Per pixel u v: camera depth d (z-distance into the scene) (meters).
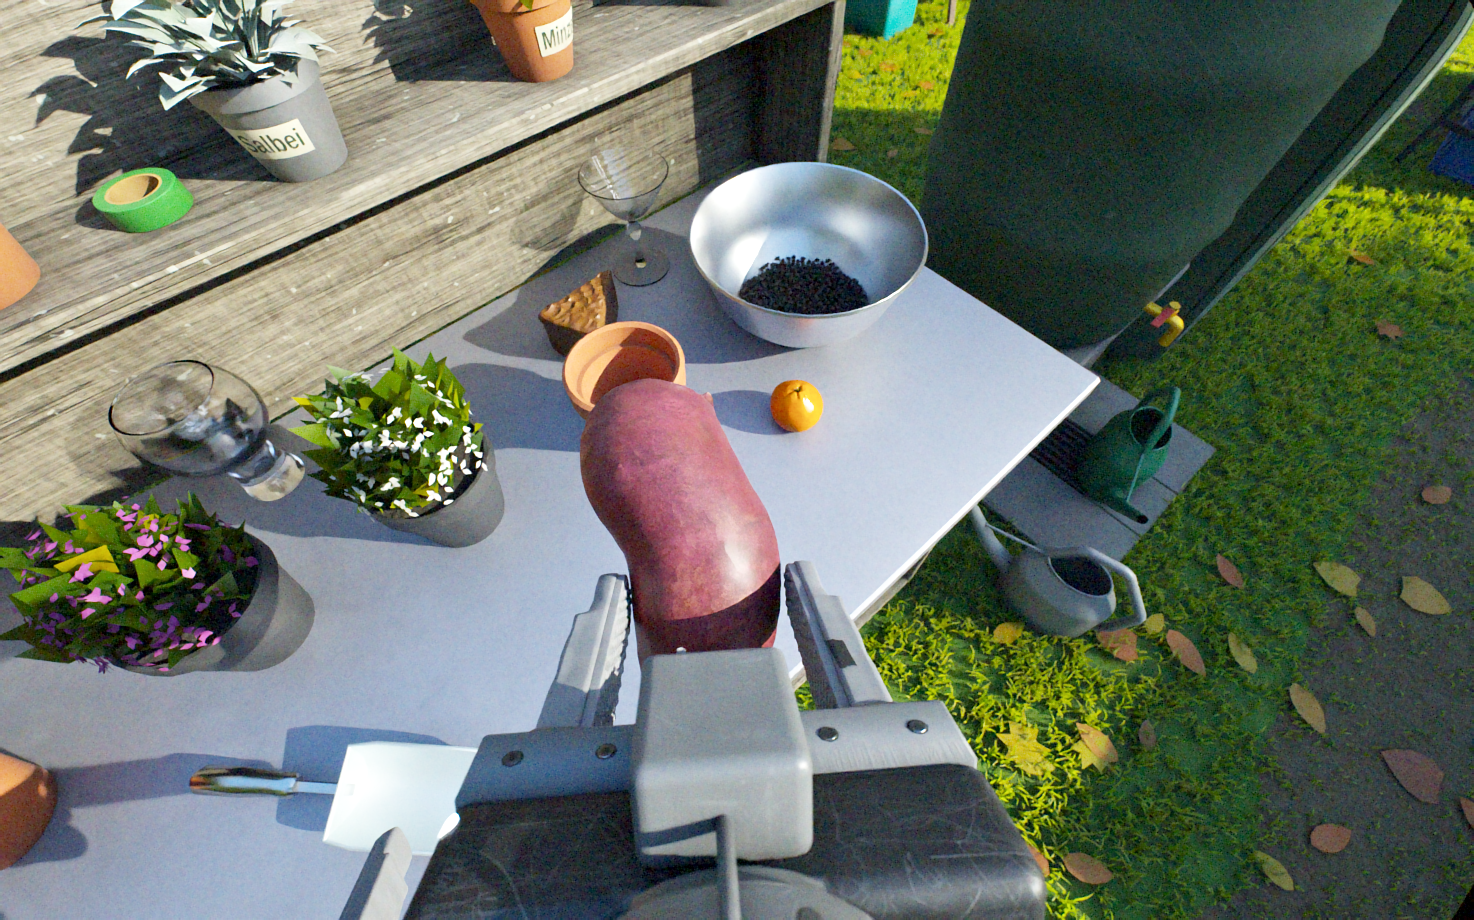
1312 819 1.159
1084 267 1.035
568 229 0.803
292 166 0.465
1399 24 1.004
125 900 0.457
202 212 0.462
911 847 0.106
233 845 0.474
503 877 0.105
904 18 2.883
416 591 0.581
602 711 0.170
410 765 0.488
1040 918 0.102
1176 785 1.197
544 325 0.702
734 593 0.225
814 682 0.191
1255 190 1.289
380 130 0.517
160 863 0.469
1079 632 1.312
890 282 0.708
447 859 0.109
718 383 0.706
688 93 0.787
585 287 0.707
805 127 0.815
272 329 0.634
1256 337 1.816
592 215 0.814
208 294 0.575
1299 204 1.249
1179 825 1.162
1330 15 0.707
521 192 0.722
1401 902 1.083
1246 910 1.090
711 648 0.226
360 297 0.674
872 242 0.740
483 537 0.602
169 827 0.482
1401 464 1.566
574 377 0.597
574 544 0.602
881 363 0.714
